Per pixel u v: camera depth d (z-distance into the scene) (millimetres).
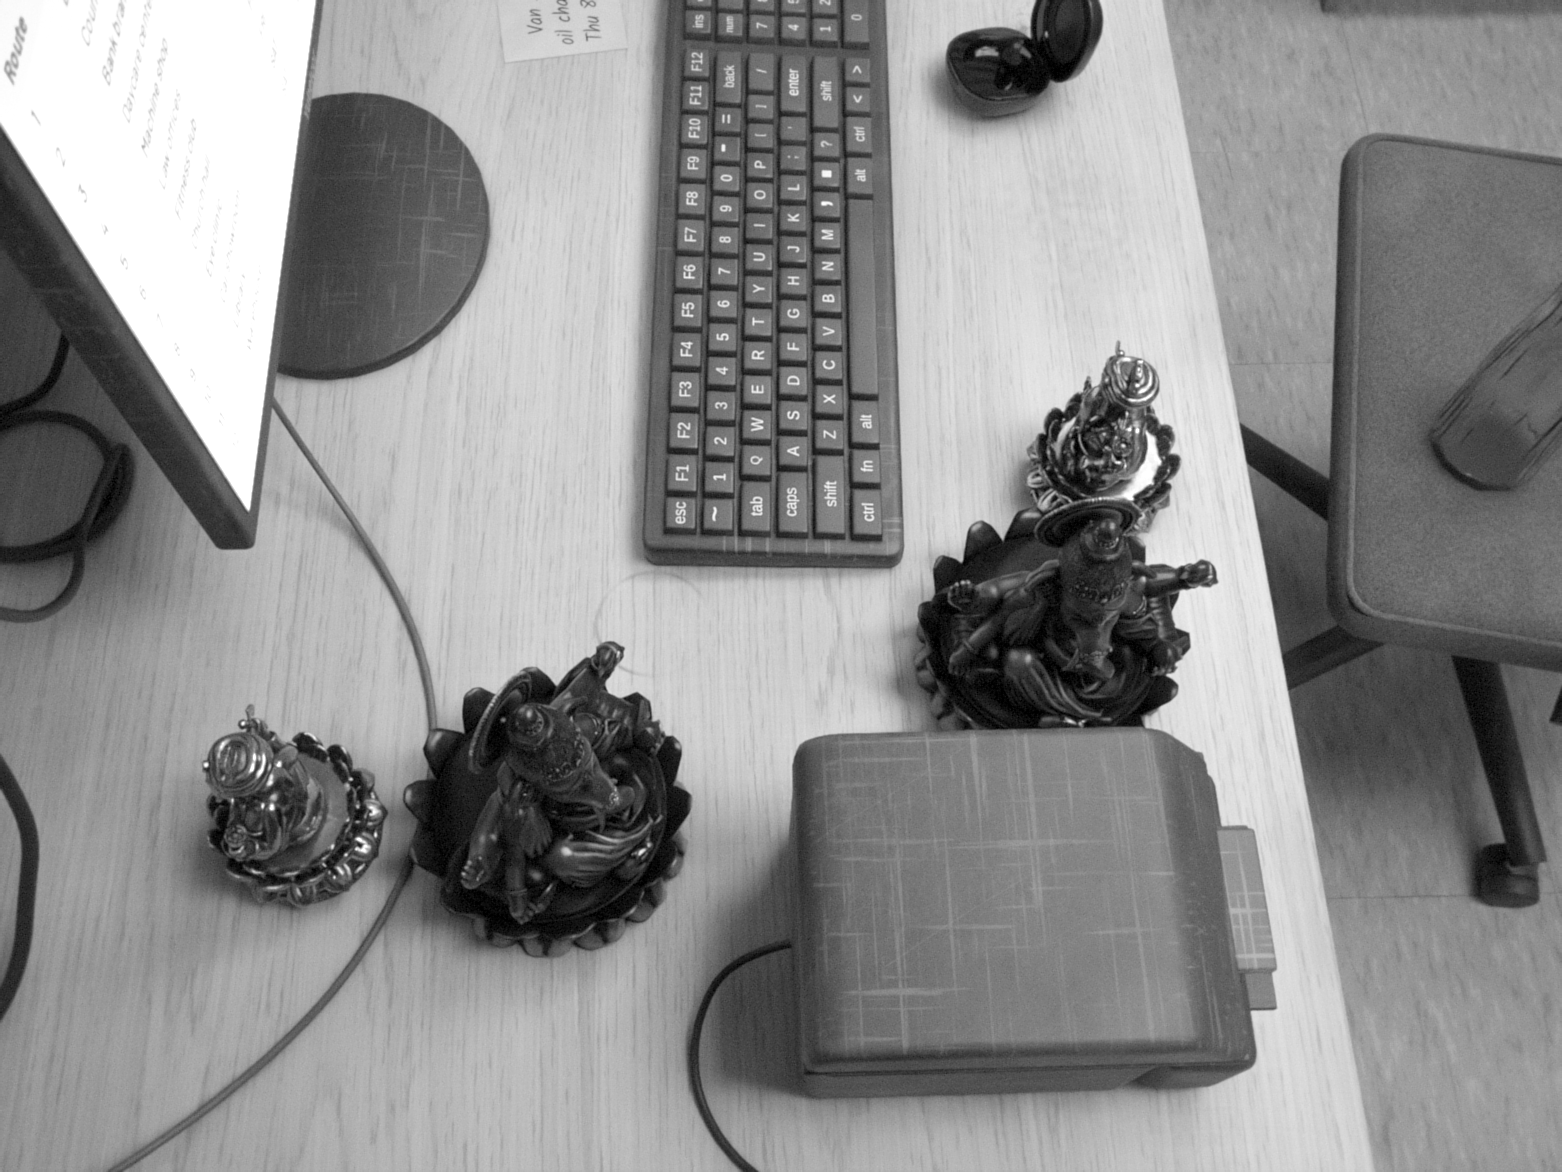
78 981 702
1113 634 710
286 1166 669
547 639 776
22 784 741
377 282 851
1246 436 1591
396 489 811
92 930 712
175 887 720
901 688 766
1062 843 600
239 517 650
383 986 702
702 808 739
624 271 872
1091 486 767
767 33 918
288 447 821
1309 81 1905
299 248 857
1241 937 622
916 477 817
